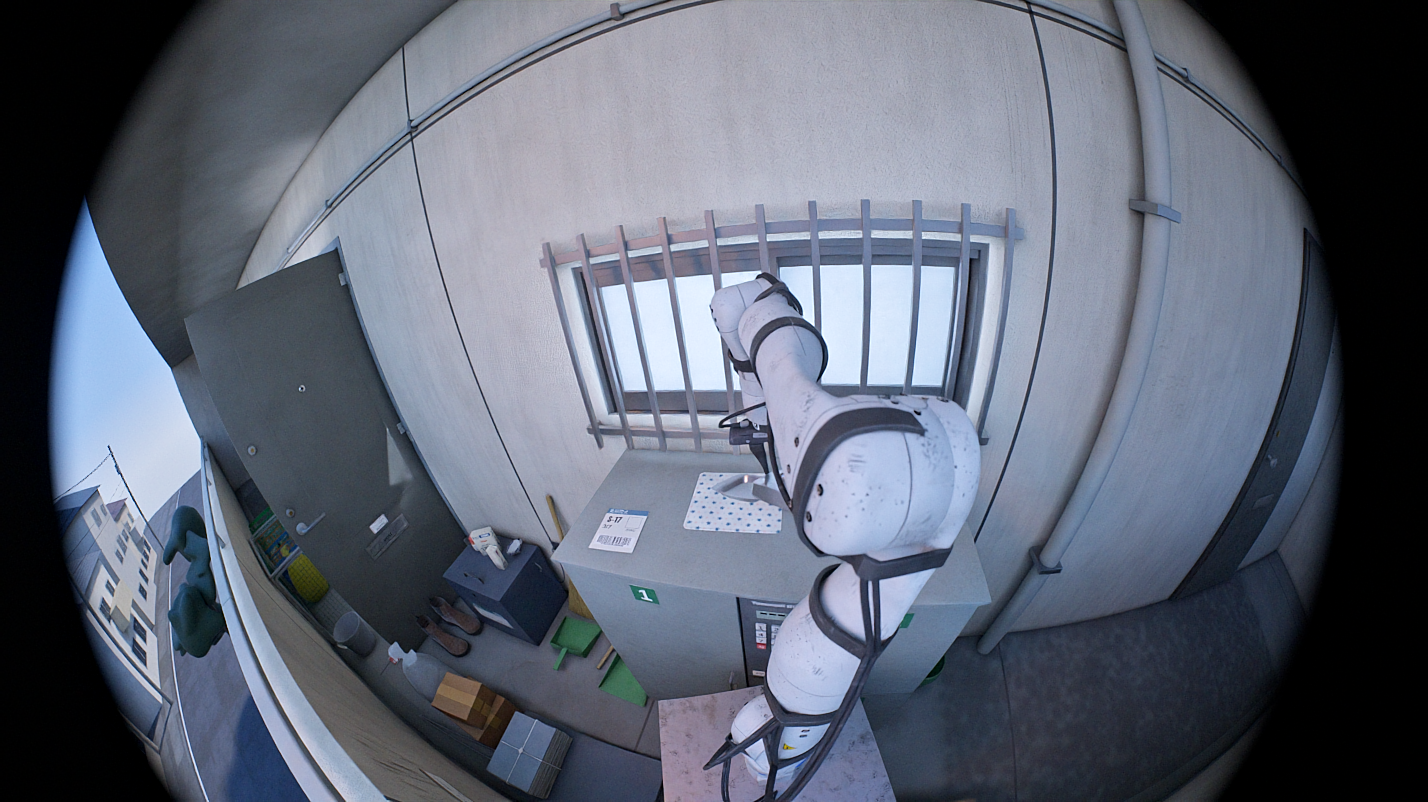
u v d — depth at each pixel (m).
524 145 0.750
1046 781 0.545
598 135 0.706
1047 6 0.235
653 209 0.774
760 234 0.690
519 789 0.806
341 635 1.346
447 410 1.353
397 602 1.416
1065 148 0.422
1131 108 0.270
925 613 0.574
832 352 0.906
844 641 0.230
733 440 0.607
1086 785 0.417
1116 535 0.792
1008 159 0.495
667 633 0.840
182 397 2.217
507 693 1.314
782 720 0.267
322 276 1.053
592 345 1.015
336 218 1.015
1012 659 1.058
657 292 0.912
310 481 1.056
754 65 0.556
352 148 0.831
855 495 0.163
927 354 0.832
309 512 1.037
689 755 0.556
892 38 0.445
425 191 0.874
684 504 0.889
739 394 0.986
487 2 0.525
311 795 0.145
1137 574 0.822
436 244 0.964
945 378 0.836
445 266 0.998
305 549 0.991
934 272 0.732
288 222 1.113
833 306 0.847
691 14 0.514
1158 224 0.333
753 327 0.359
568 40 0.584
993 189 0.541
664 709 0.651
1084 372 0.637
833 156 0.619
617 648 1.003
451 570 1.498
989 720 0.884
